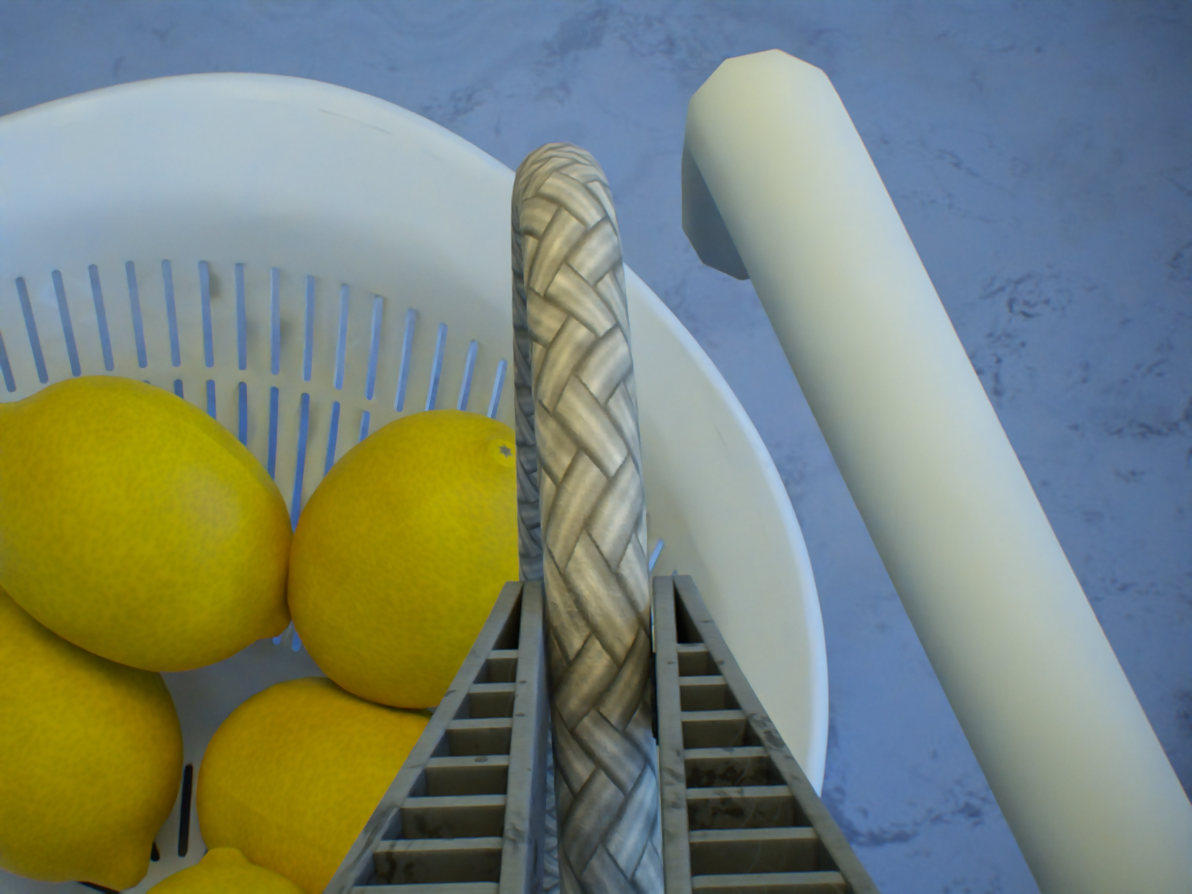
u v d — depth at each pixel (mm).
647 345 671
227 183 700
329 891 274
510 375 696
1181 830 105
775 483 650
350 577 670
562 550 341
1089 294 817
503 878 274
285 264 708
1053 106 848
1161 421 797
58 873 703
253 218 702
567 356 350
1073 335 811
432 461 666
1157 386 802
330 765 680
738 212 115
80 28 872
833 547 781
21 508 673
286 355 724
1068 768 106
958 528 109
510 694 319
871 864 738
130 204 702
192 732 746
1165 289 817
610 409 346
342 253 701
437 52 864
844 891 271
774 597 640
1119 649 764
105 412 677
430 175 693
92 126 702
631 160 843
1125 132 843
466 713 318
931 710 758
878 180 114
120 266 712
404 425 677
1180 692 758
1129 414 798
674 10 868
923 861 738
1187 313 813
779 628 636
